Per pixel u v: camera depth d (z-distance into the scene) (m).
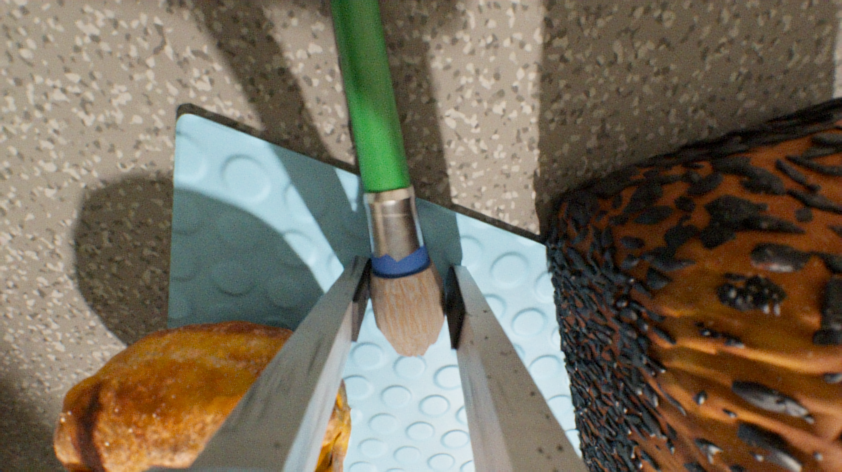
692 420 0.073
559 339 0.139
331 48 0.092
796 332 0.050
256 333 0.102
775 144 0.066
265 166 0.102
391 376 0.145
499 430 0.052
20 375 0.139
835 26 0.095
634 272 0.075
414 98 0.098
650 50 0.095
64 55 0.090
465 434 0.165
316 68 0.094
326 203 0.108
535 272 0.124
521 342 0.139
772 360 0.053
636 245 0.072
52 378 0.140
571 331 0.121
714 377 0.062
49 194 0.106
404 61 0.094
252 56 0.092
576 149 0.107
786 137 0.067
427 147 0.105
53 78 0.092
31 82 0.092
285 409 0.050
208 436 0.082
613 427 0.116
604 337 0.097
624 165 0.110
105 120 0.097
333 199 0.108
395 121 0.084
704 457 0.073
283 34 0.090
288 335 0.109
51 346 0.133
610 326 0.093
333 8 0.075
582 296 0.103
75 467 0.089
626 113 0.103
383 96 0.080
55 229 0.111
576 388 0.141
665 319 0.070
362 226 0.113
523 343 0.139
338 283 0.093
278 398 0.052
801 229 0.051
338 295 0.086
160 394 0.082
